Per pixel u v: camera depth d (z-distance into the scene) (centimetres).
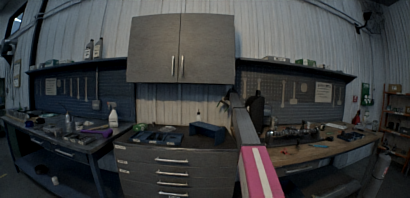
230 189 90.5
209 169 88.8
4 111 95.7
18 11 122.8
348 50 136.5
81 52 134.5
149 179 89.6
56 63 119.1
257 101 110.7
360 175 113.6
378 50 134.2
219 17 104.2
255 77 135.3
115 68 133.8
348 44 135.0
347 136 78.9
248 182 35.4
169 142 91.2
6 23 119.1
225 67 107.8
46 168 100.4
